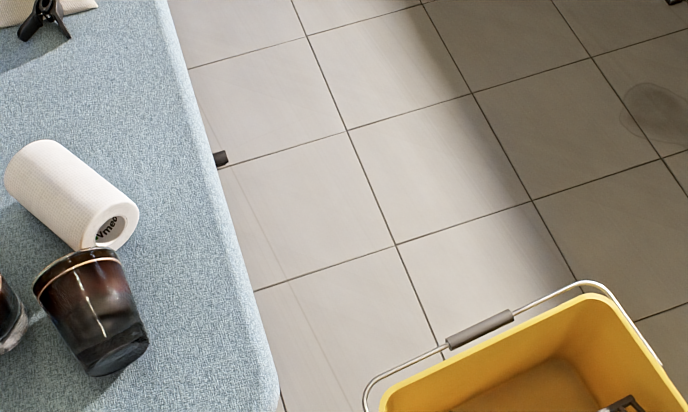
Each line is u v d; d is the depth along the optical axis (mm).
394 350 1314
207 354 412
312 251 1425
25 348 418
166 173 478
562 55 1660
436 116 1583
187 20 1763
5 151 492
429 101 1606
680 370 1275
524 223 1438
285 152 1549
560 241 1415
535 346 1168
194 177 475
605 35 1686
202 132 501
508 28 1709
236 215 1473
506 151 1529
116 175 478
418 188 1490
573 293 1358
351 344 1323
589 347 1187
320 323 1346
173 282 437
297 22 1745
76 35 546
